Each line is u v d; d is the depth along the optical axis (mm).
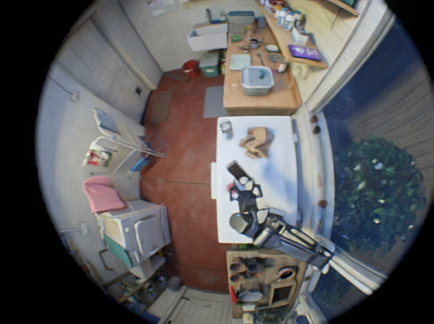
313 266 233
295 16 411
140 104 1732
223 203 662
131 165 1392
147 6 634
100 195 586
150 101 1905
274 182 683
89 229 385
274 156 723
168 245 1249
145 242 782
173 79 2009
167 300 494
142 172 1561
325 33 326
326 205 504
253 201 371
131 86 1437
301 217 694
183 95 1881
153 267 840
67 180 313
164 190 1488
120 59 1017
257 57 916
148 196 1462
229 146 749
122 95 1273
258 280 480
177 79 1947
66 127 347
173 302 498
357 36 179
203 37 1138
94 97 689
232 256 554
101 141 867
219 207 656
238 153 736
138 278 590
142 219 883
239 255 555
